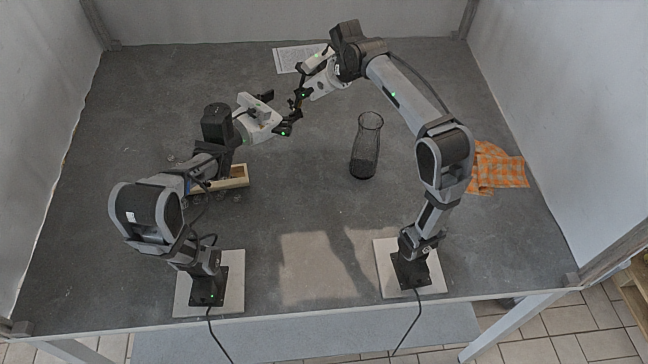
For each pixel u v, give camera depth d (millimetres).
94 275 975
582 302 1941
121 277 975
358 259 1027
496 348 1800
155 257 656
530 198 1160
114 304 936
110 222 1061
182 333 1560
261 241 1046
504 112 1352
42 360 1698
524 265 1035
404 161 1222
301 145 1243
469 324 1624
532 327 1861
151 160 1186
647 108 813
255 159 1203
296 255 1027
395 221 1097
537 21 1149
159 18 1425
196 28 1471
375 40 809
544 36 1117
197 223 1069
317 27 1523
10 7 985
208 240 1041
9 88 966
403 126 1307
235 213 1092
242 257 1006
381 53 784
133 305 936
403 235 876
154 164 1178
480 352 1583
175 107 1317
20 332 866
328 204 1120
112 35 1457
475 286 997
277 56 1491
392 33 1576
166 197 585
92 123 1262
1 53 942
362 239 1061
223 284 958
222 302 933
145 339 1542
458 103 1382
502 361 1769
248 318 938
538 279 1014
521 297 1750
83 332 897
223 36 1505
